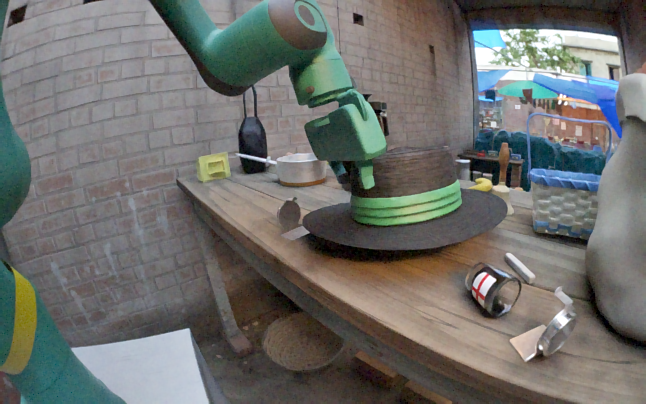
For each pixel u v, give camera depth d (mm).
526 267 311
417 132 2524
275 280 563
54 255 703
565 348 154
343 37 1687
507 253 339
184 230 1208
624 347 103
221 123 1260
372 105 688
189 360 312
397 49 2121
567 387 111
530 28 2651
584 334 156
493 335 210
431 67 2578
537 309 224
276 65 309
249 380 1078
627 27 1067
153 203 1077
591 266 194
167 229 1144
